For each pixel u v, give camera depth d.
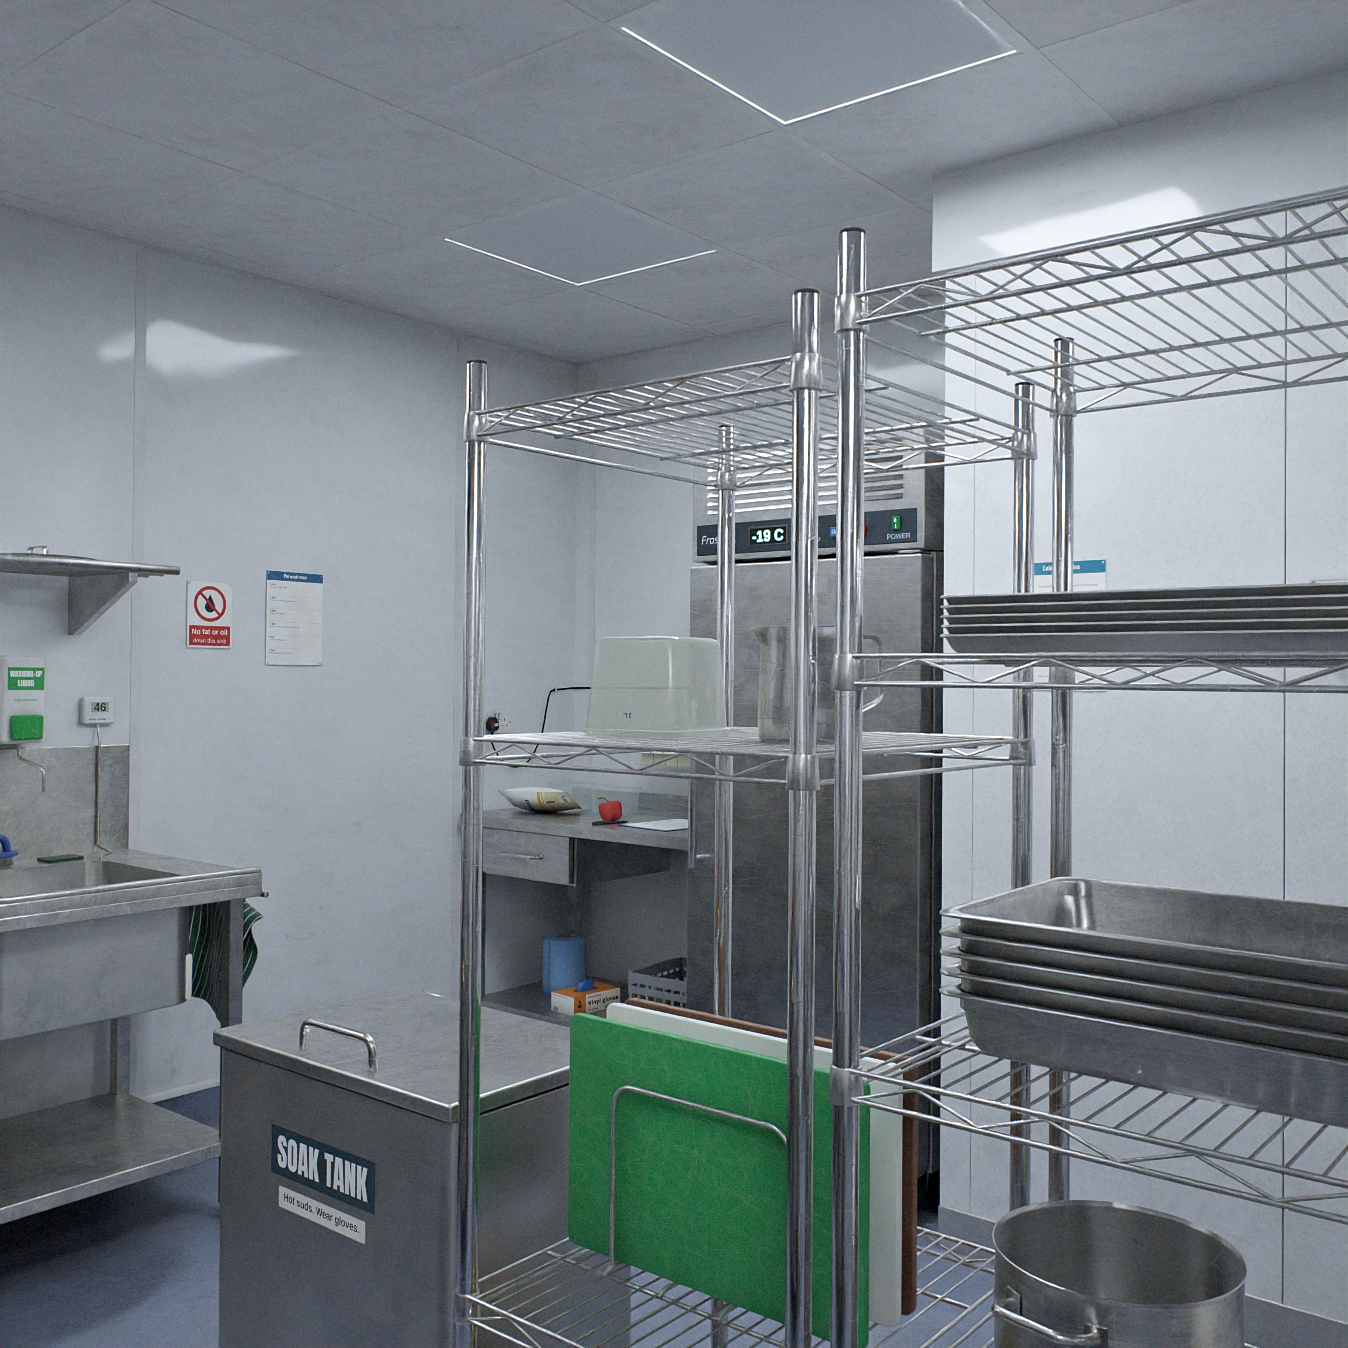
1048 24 2.476
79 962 3.019
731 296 4.264
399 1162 1.743
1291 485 2.706
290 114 2.904
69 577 3.636
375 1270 1.772
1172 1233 1.414
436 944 4.656
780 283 4.118
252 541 4.082
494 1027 2.048
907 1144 1.532
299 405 4.215
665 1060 1.625
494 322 4.602
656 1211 1.630
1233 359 2.782
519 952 4.972
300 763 4.218
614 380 5.092
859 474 1.274
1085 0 2.387
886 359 4.332
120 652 3.750
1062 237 3.015
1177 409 2.855
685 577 4.855
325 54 2.621
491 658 4.861
